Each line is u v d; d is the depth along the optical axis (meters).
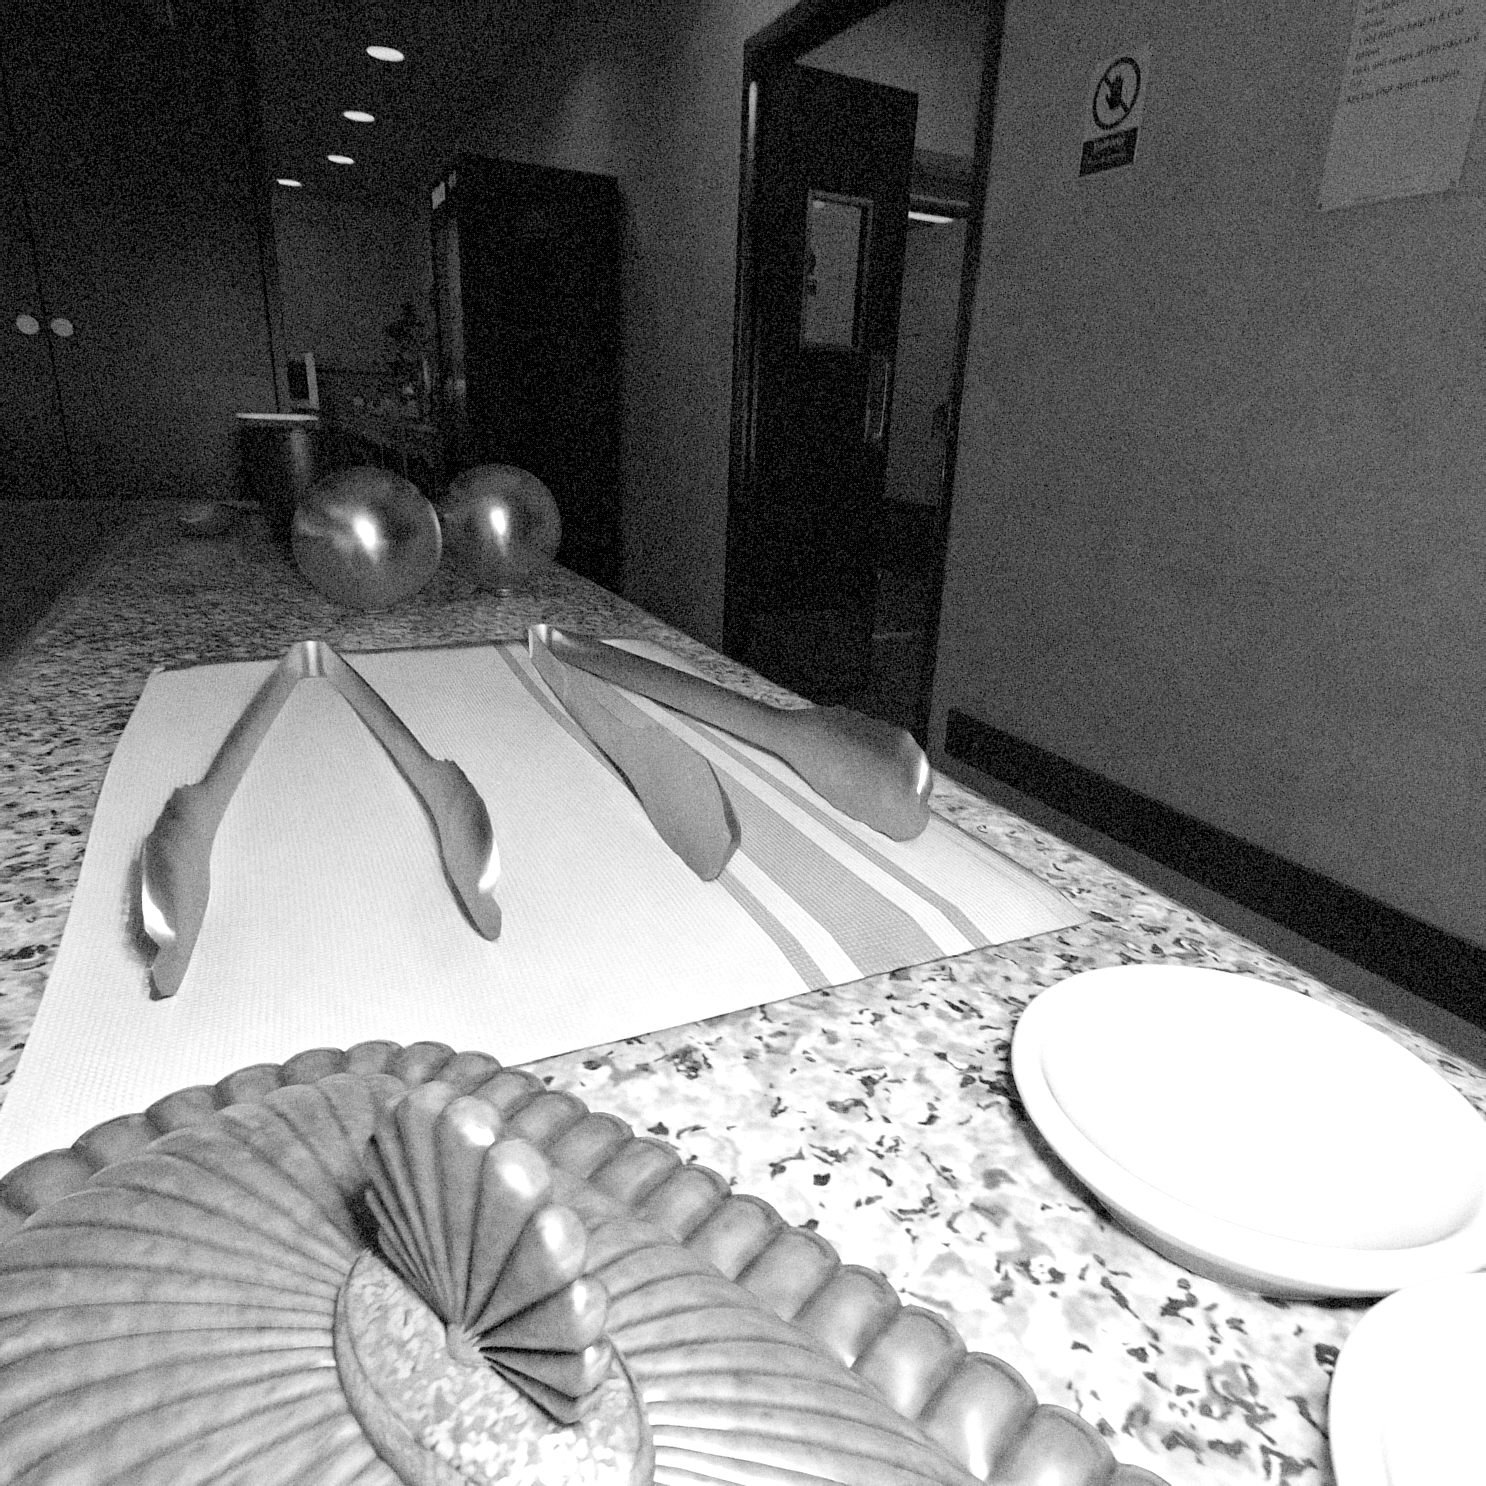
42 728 0.391
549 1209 0.077
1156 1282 0.160
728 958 0.236
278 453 0.877
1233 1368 0.146
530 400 4.157
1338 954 1.572
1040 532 2.114
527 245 3.966
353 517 0.574
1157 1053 0.204
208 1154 0.125
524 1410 0.083
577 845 0.293
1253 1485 0.130
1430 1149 0.172
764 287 3.192
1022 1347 0.147
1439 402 1.381
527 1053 0.203
